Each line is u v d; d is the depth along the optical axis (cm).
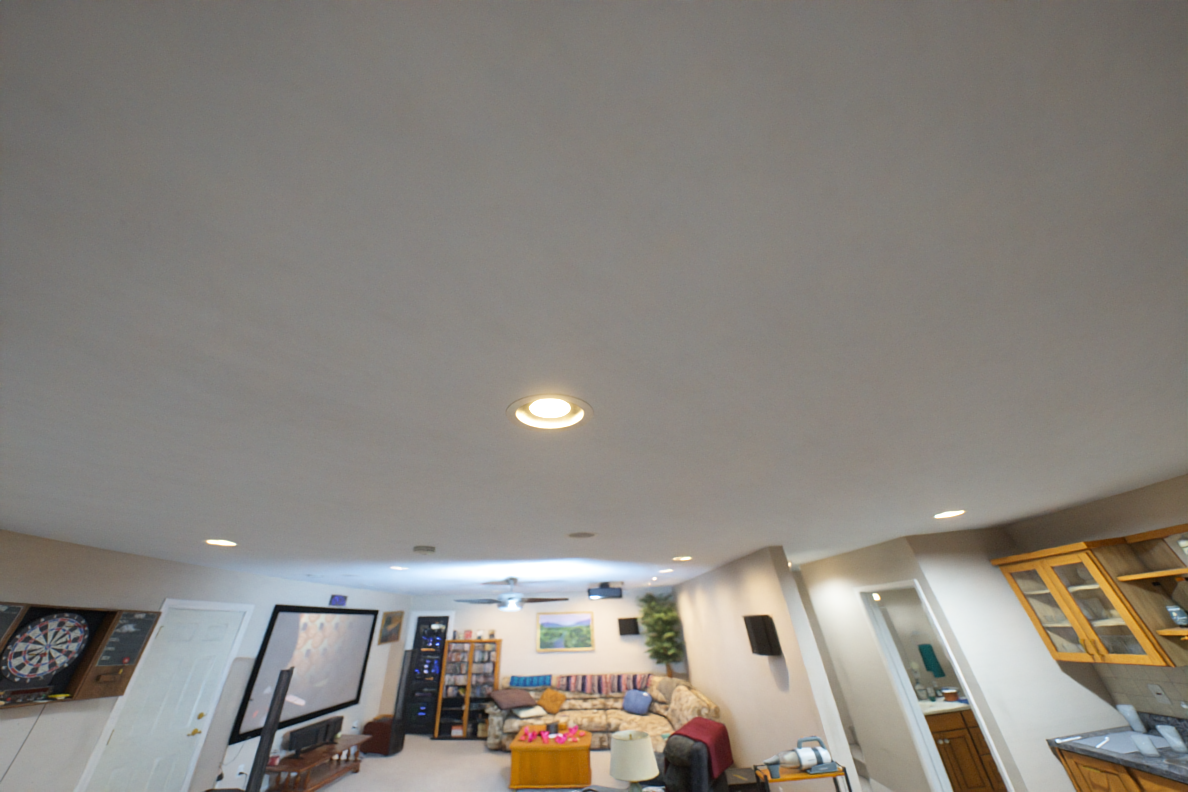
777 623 279.9
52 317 55.5
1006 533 286.0
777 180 42.3
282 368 70.3
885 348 71.1
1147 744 171.0
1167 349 73.9
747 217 46.4
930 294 58.7
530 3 28.3
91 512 161.2
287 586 419.5
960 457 129.6
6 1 24.8
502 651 646.4
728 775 301.2
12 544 202.7
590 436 101.0
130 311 55.6
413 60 31.4
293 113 34.4
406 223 45.7
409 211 44.3
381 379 74.7
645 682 562.4
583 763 382.3
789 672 261.6
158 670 273.4
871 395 87.1
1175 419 110.2
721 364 74.2
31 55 27.9
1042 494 194.3
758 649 281.8
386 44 30.2
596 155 39.5
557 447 106.6
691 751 240.2
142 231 44.0
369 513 164.3
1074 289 57.8
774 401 87.9
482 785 385.3
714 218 46.5
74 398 76.6
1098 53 30.1
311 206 43.0
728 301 59.2
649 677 563.1
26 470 114.1
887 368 77.3
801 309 61.2
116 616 244.7
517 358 70.4
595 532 213.8
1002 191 43.0
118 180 38.3
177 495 138.3
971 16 28.5
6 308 53.1
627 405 87.1
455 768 434.3
